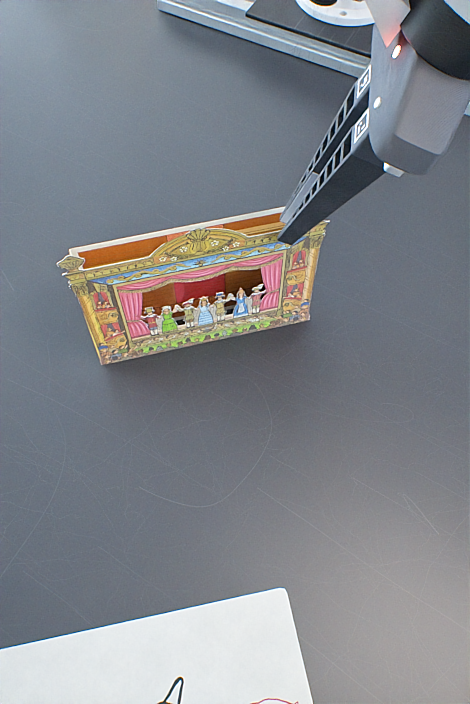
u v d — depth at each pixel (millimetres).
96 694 450
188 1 790
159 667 458
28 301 610
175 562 494
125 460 533
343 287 616
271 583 486
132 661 460
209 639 467
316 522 508
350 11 731
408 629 470
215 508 514
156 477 526
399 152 321
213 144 709
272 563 493
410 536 503
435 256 634
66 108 737
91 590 484
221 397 561
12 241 644
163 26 808
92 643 466
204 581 487
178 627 471
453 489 521
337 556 495
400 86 312
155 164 694
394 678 455
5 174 688
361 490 520
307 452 536
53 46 790
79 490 521
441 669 458
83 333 592
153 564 493
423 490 520
